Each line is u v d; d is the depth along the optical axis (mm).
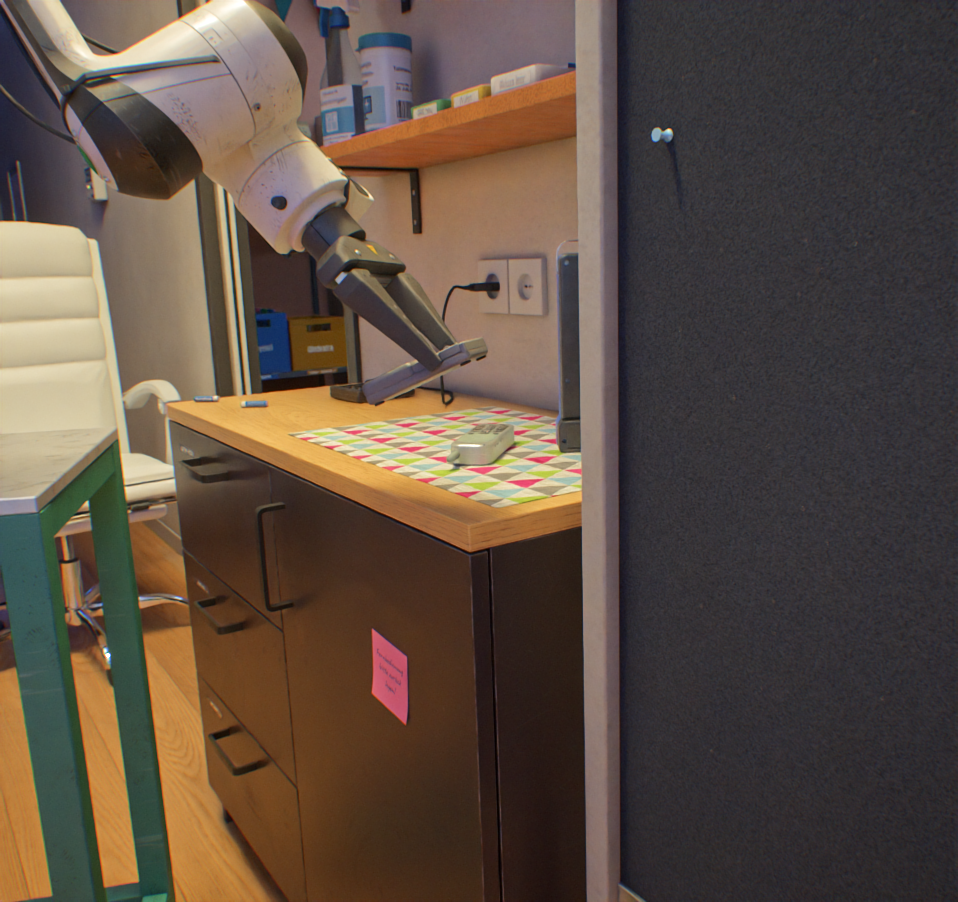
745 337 610
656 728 748
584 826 900
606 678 771
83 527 2253
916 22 483
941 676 527
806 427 580
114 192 3364
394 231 1657
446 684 839
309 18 4689
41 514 842
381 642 944
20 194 5180
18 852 1636
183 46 652
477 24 1355
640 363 699
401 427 1229
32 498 831
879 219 517
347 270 727
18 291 2453
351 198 805
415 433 1180
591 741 799
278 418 1342
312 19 4698
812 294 562
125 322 3529
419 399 1488
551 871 884
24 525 834
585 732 805
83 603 2505
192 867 1577
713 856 713
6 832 1694
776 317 587
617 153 686
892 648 551
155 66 642
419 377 751
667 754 741
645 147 661
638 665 755
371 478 941
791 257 570
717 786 698
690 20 609
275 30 676
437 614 833
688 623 698
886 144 507
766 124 571
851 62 517
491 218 1399
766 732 647
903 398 521
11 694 2256
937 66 477
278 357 4437
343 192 783
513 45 1291
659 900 778
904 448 525
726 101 595
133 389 2617
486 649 796
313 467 1029
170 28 664
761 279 592
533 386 1373
